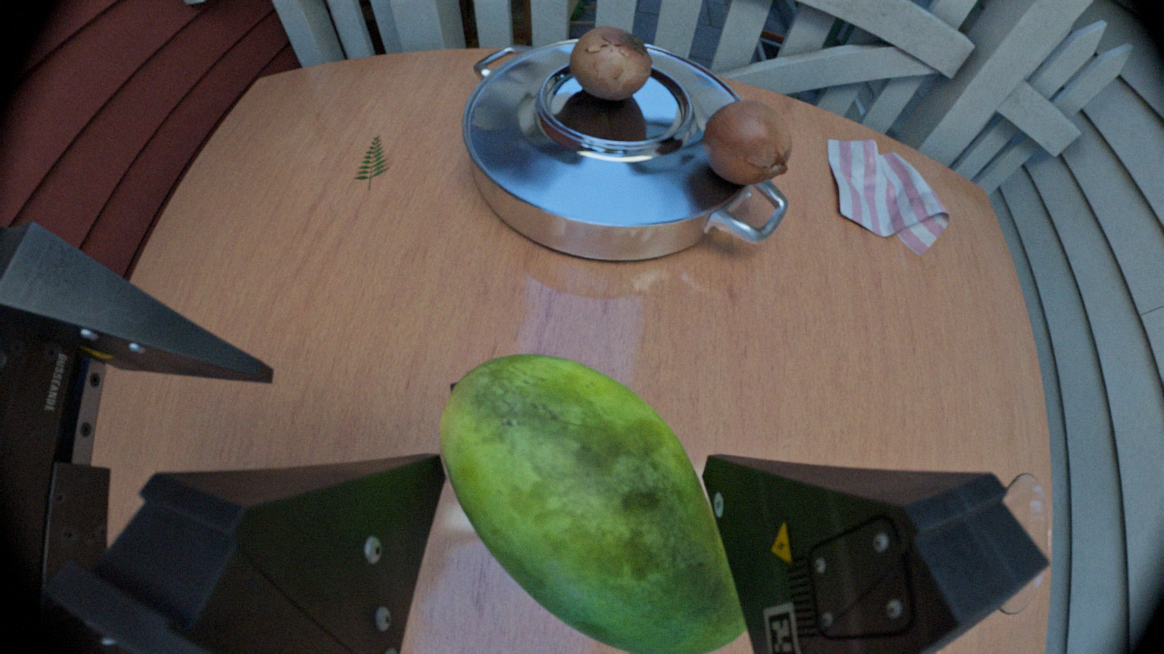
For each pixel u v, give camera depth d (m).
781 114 0.461
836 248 0.382
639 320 0.338
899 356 0.341
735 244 0.372
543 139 0.326
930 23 0.347
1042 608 0.219
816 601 0.054
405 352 0.315
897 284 0.374
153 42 0.269
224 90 0.464
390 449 0.286
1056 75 0.303
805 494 0.066
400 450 0.286
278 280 0.332
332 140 0.405
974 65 0.359
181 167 0.426
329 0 0.488
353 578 0.059
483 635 0.238
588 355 0.324
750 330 0.341
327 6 0.588
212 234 0.349
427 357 0.315
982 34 0.321
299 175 0.383
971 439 0.310
